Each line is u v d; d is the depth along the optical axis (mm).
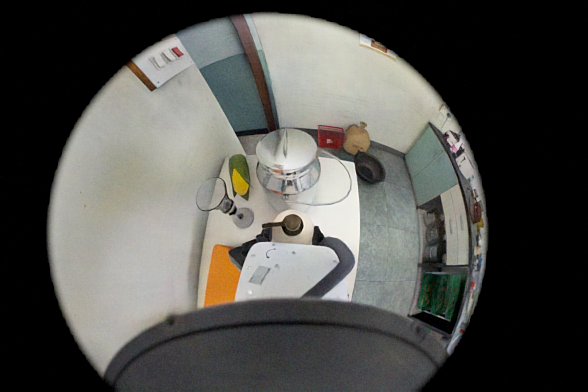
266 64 507
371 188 1134
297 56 396
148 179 182
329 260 123
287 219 165
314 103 905
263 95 850
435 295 486
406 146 858
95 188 76
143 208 185
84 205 60
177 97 156
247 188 350
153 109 122
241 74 636
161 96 118
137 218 174
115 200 121
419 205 882
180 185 273
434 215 672
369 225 1091
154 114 131
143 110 102
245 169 341
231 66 527
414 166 852
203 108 252
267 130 1427
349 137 1031
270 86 757
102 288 90
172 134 200
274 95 891
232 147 469
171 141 206
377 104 595
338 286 94
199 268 384
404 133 709
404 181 1039
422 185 778
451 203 362
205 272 364
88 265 69
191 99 197
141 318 162
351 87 558
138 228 178
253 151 1477
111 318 90
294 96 872
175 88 134
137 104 81
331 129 1200
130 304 145
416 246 908
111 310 97
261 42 269
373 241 1059
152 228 213
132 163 136
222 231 374
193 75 148
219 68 530
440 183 476
